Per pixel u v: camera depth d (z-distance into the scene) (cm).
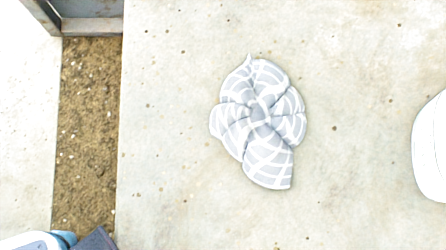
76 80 138.1
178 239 54.0
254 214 54.1
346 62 56.3
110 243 53.7
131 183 55.1
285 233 53.7
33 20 140.9
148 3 58.1
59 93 137.7
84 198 133.2
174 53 57.1
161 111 56.1
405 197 53.9
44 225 132.4
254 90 55.1
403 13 56.9
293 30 57.0
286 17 57.3
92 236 53.6
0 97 137.9
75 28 136.1
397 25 56.7
